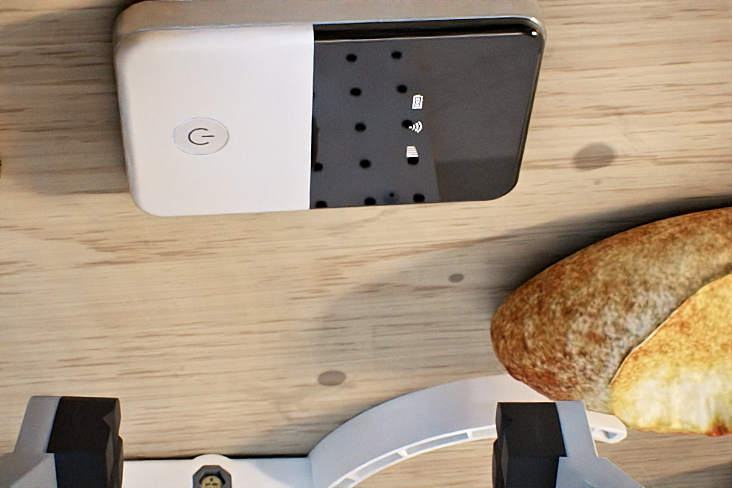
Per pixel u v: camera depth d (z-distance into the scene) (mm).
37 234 403
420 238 422
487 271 438
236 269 425
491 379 483
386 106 355
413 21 339
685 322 406
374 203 384
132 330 443
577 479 236
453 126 363
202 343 452
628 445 531
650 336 405
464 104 358
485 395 480
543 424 247
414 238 422
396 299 445
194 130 355
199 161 364
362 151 367
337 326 453
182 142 358
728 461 549
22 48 348
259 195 376
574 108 385
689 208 424
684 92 385
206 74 340
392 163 372
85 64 354
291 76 344
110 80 359
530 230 425
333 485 493
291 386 477
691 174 412
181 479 497
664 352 411
